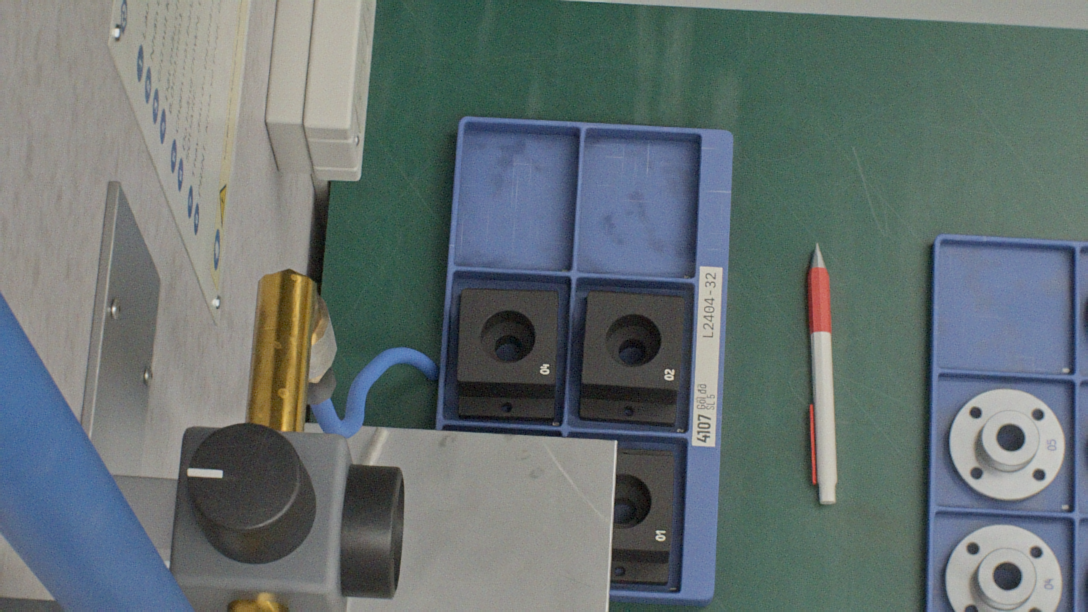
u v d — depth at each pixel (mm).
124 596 607
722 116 1529
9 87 755
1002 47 1541
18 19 761
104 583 590
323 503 902
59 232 835
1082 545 1450
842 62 1538
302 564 896
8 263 766
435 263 1503
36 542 548
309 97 1301
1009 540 1443
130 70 935
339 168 1349
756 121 1528
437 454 1364
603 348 1447
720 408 1460
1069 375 1471
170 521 916
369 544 903
